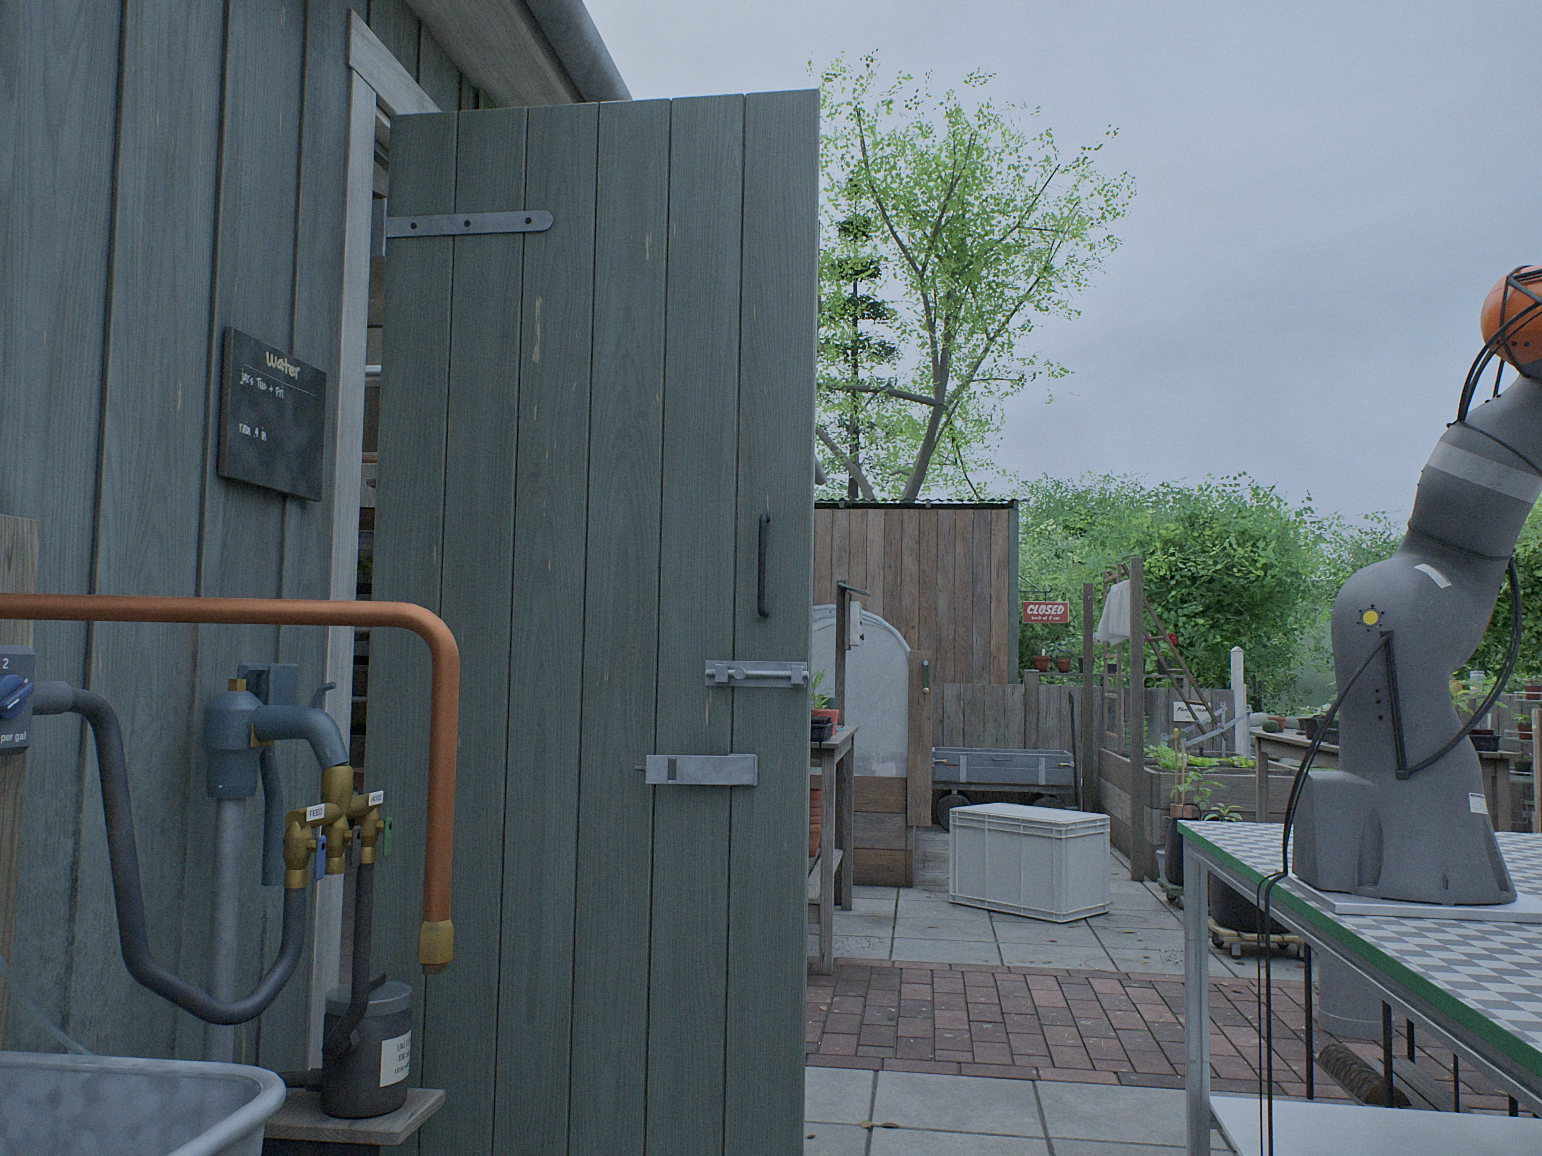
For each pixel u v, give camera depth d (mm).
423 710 2034
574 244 2048
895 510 8887
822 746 4284
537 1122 1950
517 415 2046
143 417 1500
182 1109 791
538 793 1989
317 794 1934
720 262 2002
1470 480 1589
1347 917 1537
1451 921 1527
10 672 1122
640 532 1992
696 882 1934
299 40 1861
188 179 1588
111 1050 1455
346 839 1517
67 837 1376
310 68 1879
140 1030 1508
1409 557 1708
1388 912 1546
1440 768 1601
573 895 1968
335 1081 1662
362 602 1005
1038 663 8763
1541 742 7058
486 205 2081
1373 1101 2758
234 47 1675
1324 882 1631
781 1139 1882
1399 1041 3652
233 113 1673
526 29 2323
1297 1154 2167
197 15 1606
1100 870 5464
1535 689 7752
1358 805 1642
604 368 2023
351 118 2012
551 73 2493
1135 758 6373
